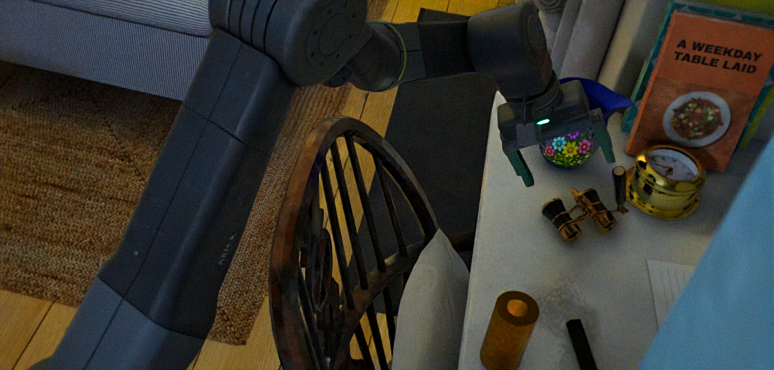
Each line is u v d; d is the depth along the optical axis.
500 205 1.159
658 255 1.120
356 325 1.136
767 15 1.145
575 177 1.220
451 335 1.101
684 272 1.100
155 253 0.671
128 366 0.671
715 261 0.208
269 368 1.842
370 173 2.348
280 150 2.372
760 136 1.336
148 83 2.231
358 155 2.399
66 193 2.163
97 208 2.131
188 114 0.658
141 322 0.669
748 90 1.178
